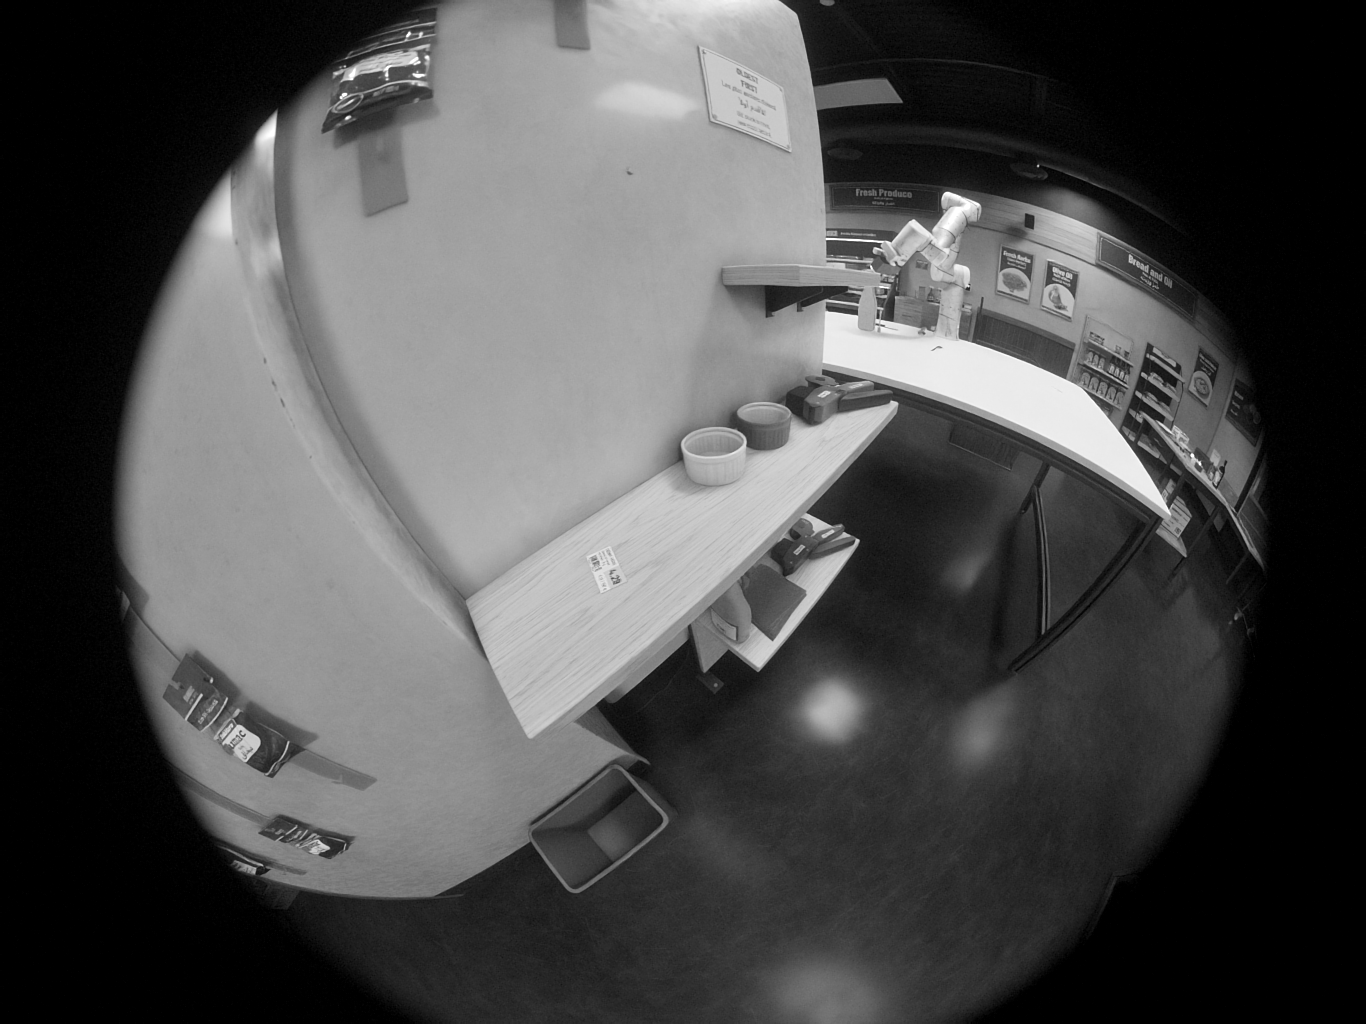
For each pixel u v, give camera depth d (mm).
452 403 242
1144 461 1615
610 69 125
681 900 527
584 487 395
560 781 519
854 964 260
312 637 141
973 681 870
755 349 507
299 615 130
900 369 811
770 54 169
